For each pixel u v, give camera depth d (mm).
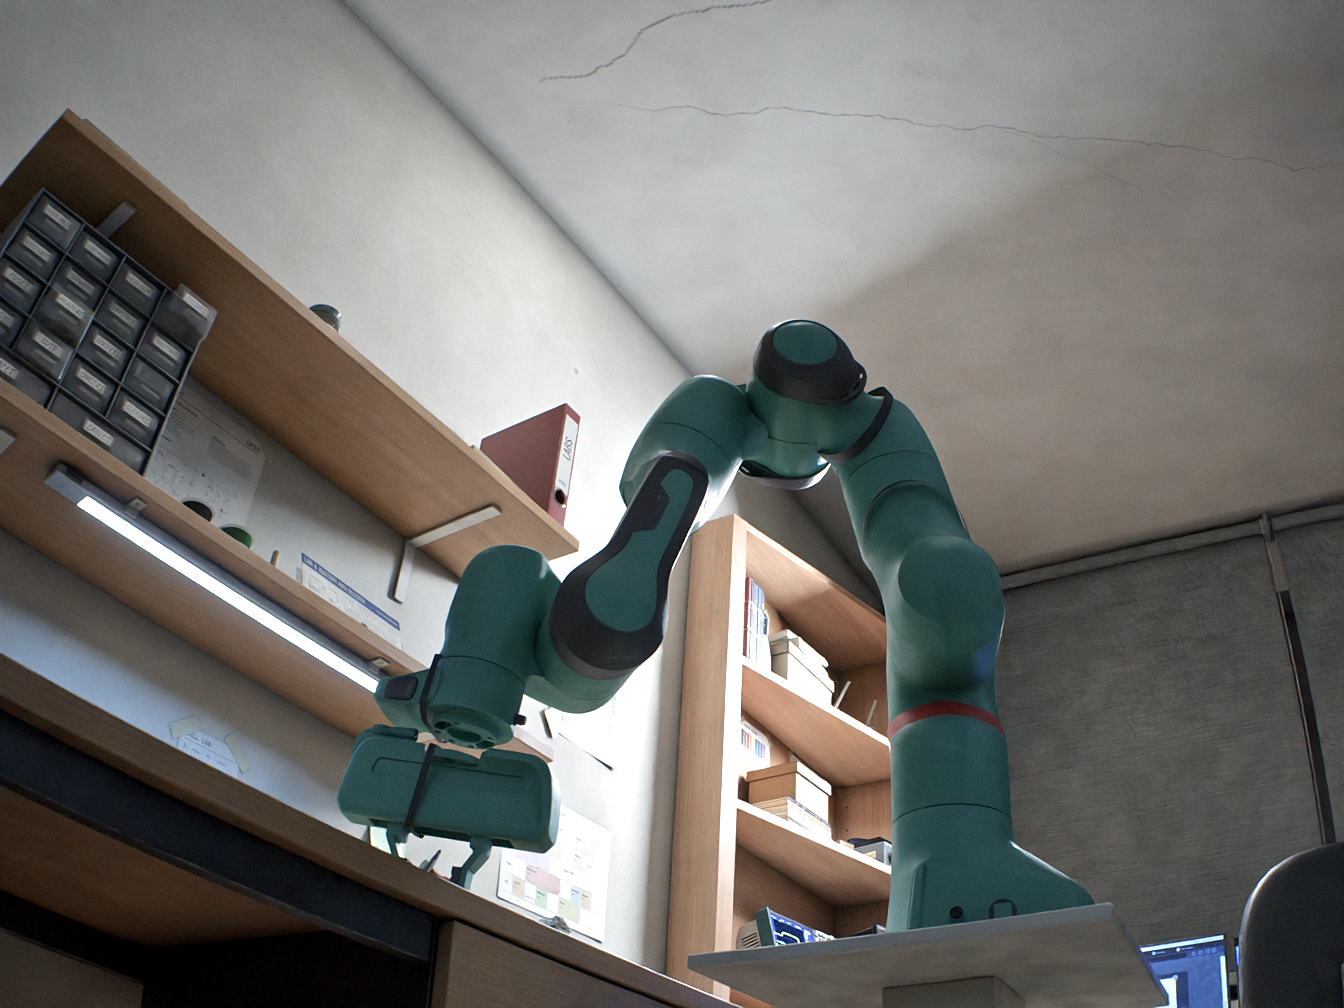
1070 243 2283
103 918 1031
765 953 864
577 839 2028
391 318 1777
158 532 1085
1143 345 2556
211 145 1411
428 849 1683
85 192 1037
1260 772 2877
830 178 2177
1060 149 2039
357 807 950
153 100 1298
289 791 1453
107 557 1141
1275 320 2401
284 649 1340
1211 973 2400
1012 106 1951
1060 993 954
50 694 593
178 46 1338
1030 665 3377
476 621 988
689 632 2505
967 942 801
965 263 2377
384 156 1796
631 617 946
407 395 1451
